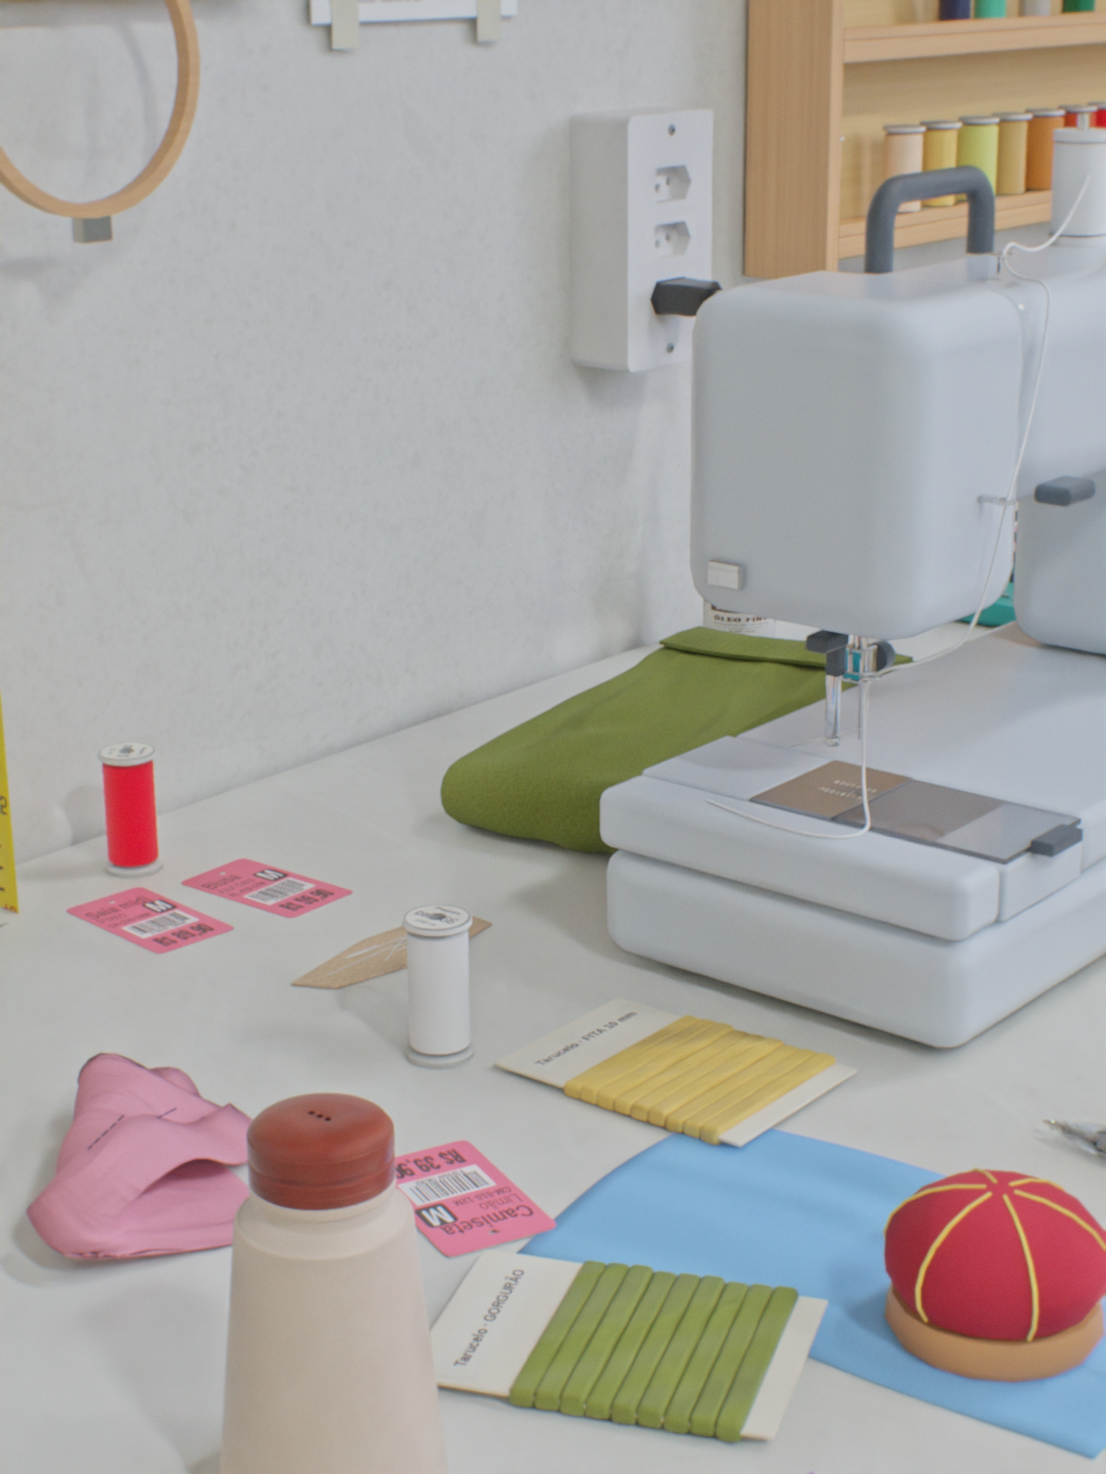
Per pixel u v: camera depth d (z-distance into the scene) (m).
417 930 0.914
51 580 1.125
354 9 1.195
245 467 1.205
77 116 1.087
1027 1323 0.716
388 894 1.097
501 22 1.285
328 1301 0.638
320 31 1.188
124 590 1.160
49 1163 0.860
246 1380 0.652
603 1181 0.843
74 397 1.115
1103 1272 0.729
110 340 1.125
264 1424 0.650
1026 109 1.664
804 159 1.438
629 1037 0.945
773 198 1.458
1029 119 1.657
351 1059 0.937
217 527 1.198
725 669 1.292
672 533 1.484
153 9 1.108
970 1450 0.694
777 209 1.458
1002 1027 0.960
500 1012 0.977
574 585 1.421
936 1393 0.720
